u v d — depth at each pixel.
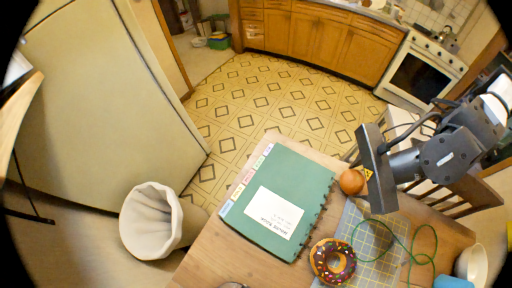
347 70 1.564
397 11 0.875
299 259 0.261
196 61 2.059
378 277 0.218
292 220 0.286
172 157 0.817
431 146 0.110
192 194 1.061
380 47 1.126
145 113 0.547
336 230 0.285
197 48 2.336
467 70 0.620
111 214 0.560
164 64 1.148
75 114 0.278
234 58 2.024
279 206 0.301
